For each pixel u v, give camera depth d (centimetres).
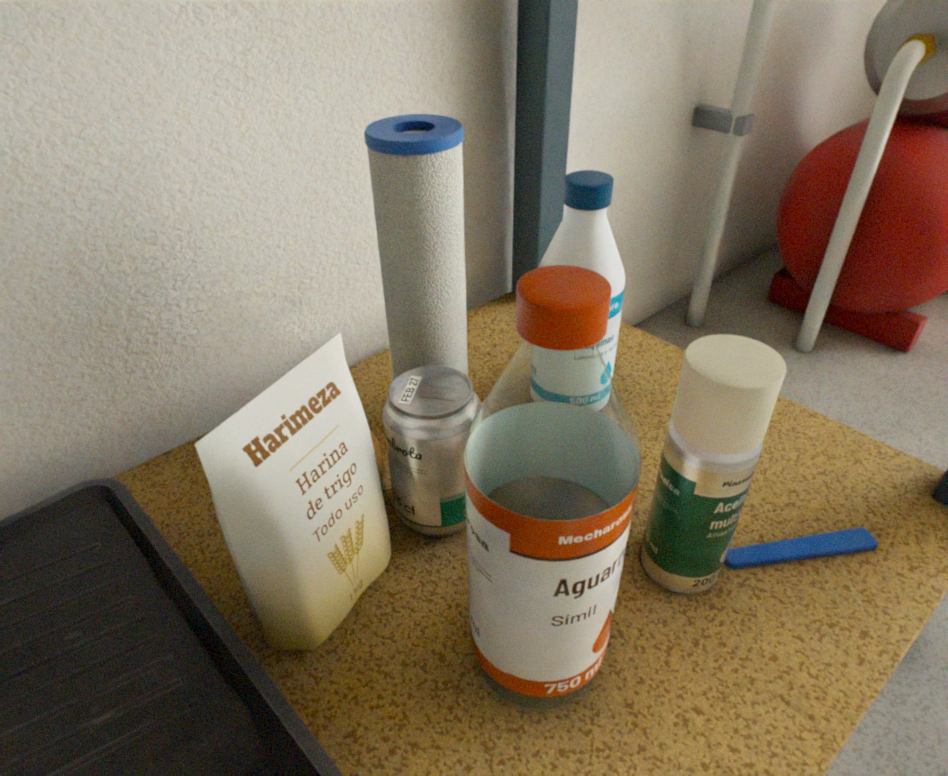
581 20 68.0
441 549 46.9
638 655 40.1
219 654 35.8
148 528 40.5
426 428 41.0
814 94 109.6
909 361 94.6
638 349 66.5
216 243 52.8
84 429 52.5
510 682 36.0
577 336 24.5
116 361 51.7
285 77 50.6
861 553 45.7
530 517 27.5
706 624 41.7
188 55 45.5
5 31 38.6
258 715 33.9
